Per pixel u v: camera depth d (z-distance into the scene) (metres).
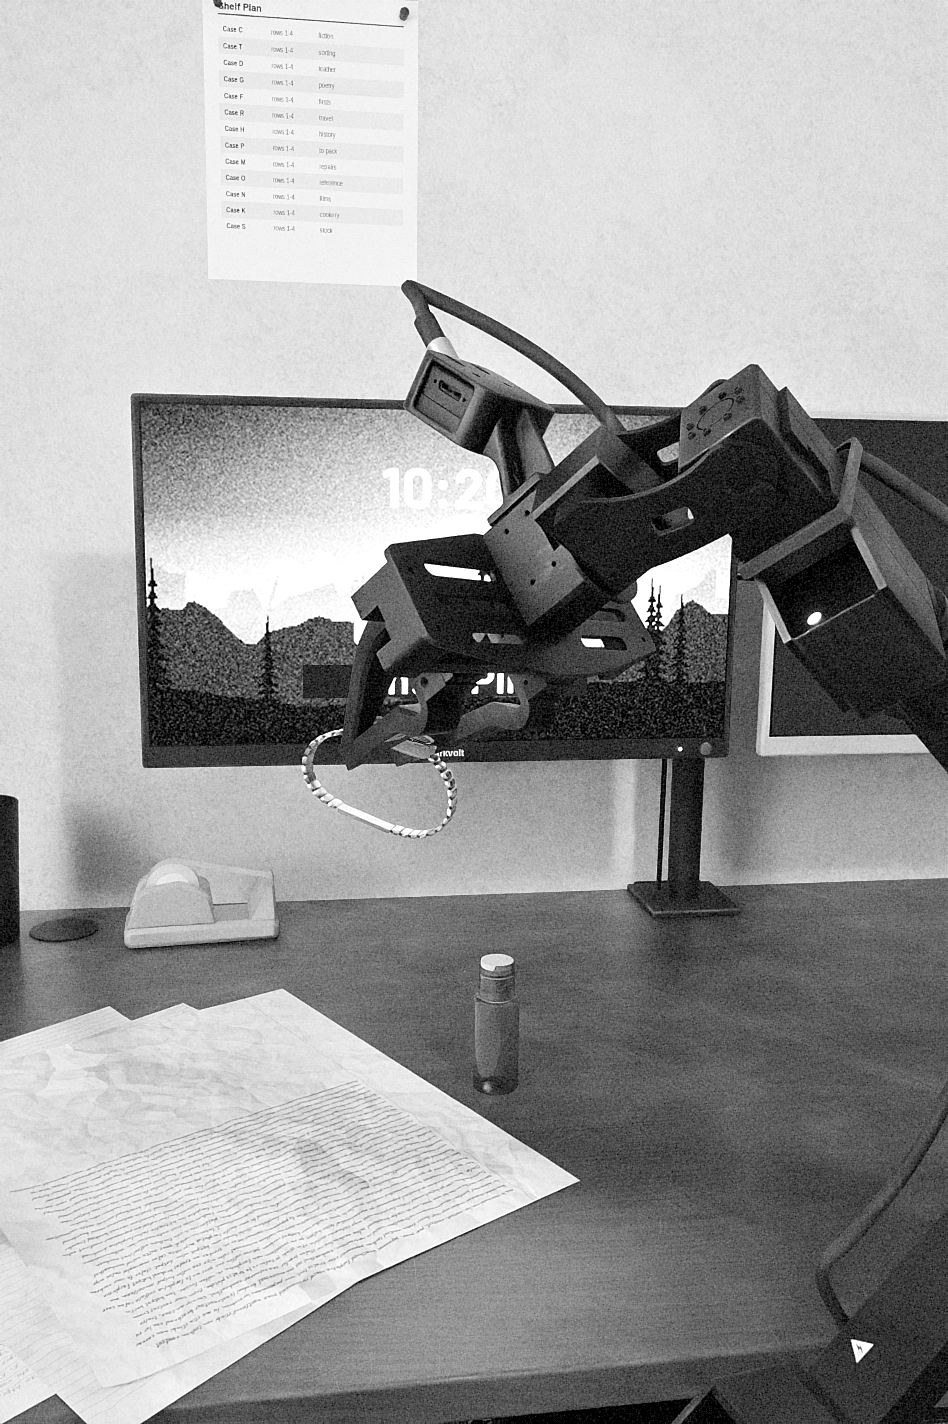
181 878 1.175
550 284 1.275
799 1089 0.893
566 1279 0.669
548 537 0.452
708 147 1.276
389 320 1.257
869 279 1.325
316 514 1.037
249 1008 1.025
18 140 1.178
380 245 1.242
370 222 1.237
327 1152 0.792
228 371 1.242
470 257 1.259
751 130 1.280
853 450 0.427
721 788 1.397
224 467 1.019
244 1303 0.643
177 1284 0.657
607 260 1.280
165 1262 0.676
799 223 1.304
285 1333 0.622
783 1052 0.955
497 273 1.265
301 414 1.022
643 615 1.095
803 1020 1.015
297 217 1.226
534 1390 0.599
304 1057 0.933
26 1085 0.880
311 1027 0.989
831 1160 0.795
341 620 1.055
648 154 1.268
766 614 1.118
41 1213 0.720
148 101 1.189
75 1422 0.565
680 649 1.105
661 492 0.401
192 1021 0.996
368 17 1.205
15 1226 0.701
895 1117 0.853
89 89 1.180
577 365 1.293
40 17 1.163
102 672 1.272
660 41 1.252
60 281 1.204
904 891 1.369
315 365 1.253
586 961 1.143
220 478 1.020
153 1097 0.865
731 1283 0.667
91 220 1.199
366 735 0.496
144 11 1.176
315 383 1.256
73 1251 0.684
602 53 1.245
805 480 0.395
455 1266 0.679
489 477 1.054
